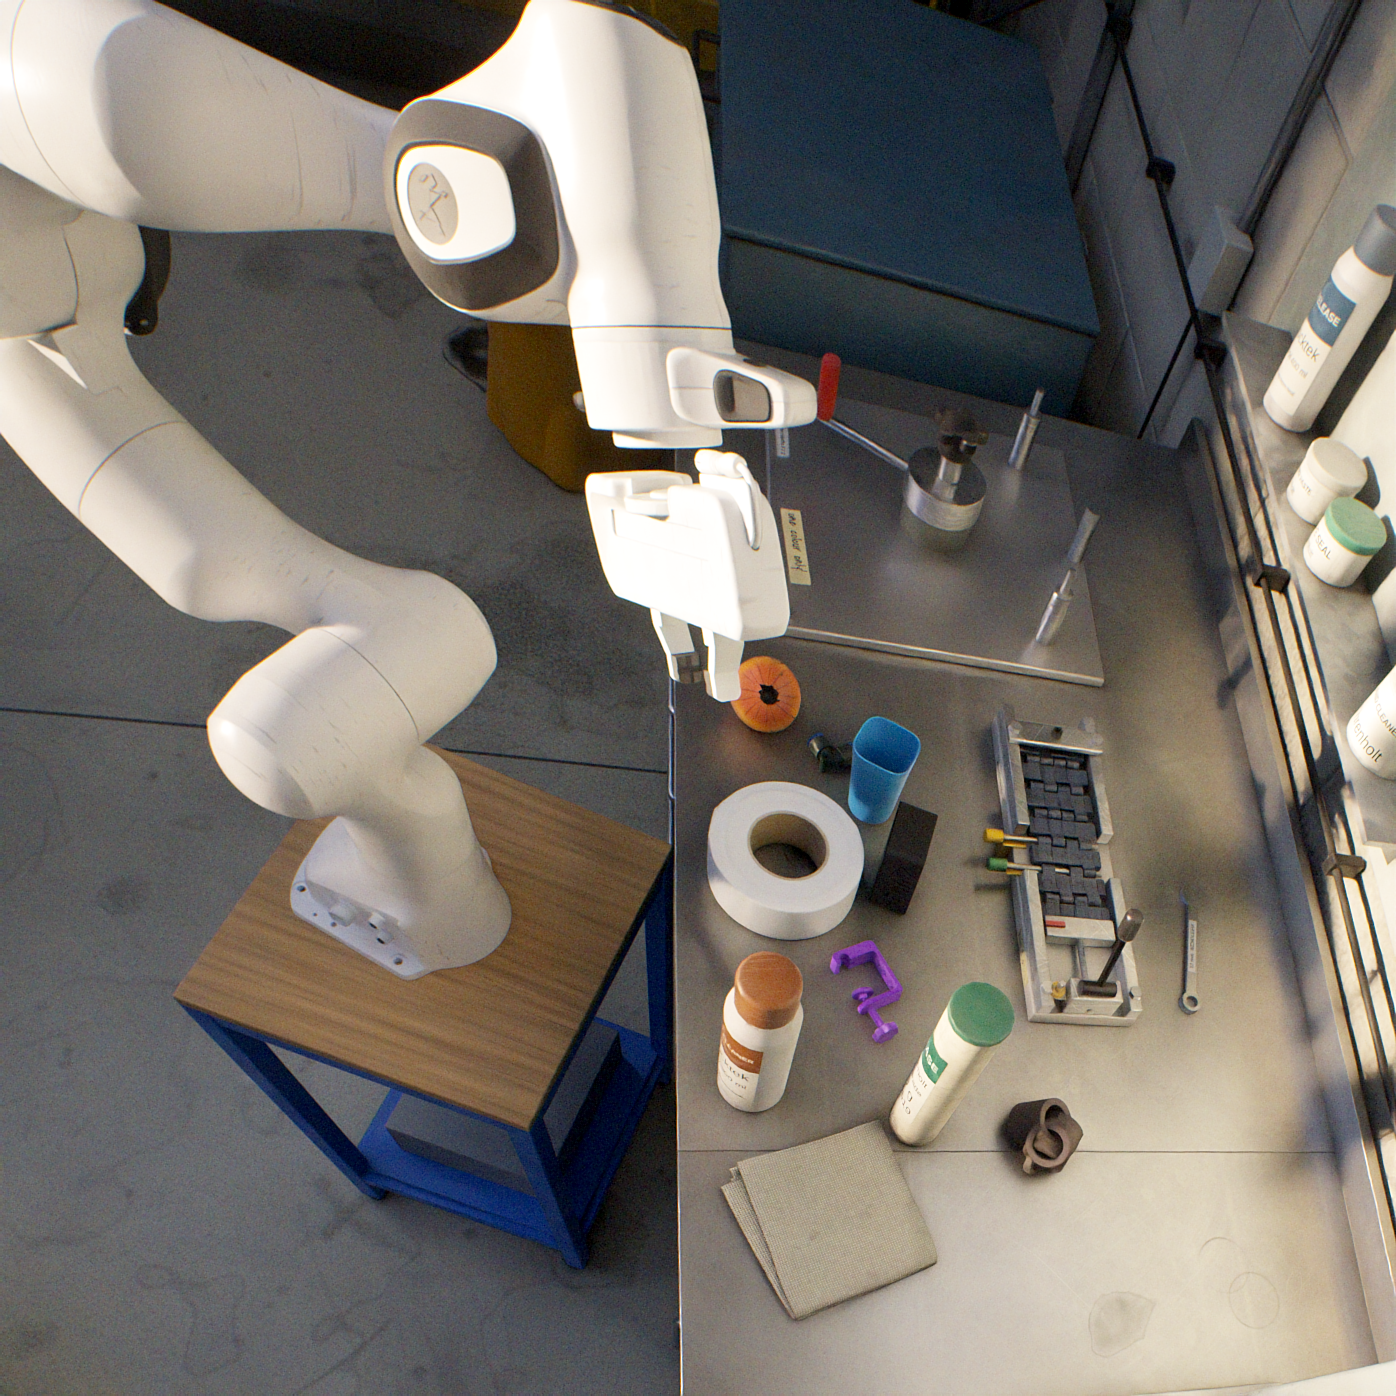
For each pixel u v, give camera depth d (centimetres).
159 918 165.7
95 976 159.9
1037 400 123.3
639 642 212.4
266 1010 100.6
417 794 85.9
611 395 52.3
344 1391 153.5
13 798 163.9
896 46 149.2
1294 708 117.3
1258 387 112.3
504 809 115.4
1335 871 110.7
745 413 53.0
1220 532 134.9
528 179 46.4
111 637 177.4
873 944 101.3
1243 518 133.6
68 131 48.6
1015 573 125.0
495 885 107.8
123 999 160.2
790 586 113.2
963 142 145.8
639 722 206.3
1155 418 157.1
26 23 46.1
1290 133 118.1
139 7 47.2
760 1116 94.2
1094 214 177.7
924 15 154.8
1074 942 108.3
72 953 159.8
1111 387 172.5
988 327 139.2
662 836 199.9
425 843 90.8
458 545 206.0
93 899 163.2
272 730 71.3
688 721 105.0
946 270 134.2
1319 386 106.3
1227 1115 110.9
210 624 184.0
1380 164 102.0
